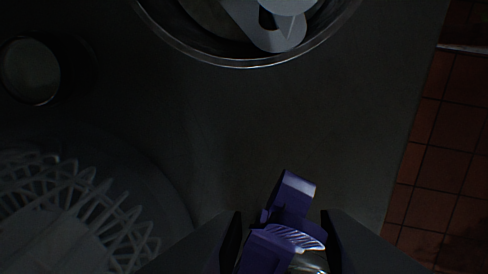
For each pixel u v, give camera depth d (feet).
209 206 1.130
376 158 1.046
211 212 1.134
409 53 0.968
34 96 0.927
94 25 1.022
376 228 1.099
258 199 1.110
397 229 4.294
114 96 1.068
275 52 0.735
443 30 2.582
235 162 1.086
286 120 1.041
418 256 4.356
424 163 4.071
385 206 1.080
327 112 1.025
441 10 0.935
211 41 0.894
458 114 3.908
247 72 1.017
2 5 1.030
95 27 1.023
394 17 0.949
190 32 0.867
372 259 0.259
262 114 1.043
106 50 1.036
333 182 1.075
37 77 0.913
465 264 4.328
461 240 4.259
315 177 1.076
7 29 1.046
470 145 3.978
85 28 1.026
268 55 0.757
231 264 0.334
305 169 1.073
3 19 1.040
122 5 1.001
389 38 0.963
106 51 1.037
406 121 1.012
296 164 1.071
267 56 0.748
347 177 1.067
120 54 1.036
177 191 1.127
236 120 1.054
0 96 1.099
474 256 4.293
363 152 1.045
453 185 4.105
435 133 3.979
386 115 1.013
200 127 1.069
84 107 1.084
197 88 1.040
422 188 4.145
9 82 0.922
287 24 0.659
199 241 0.316
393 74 0.984
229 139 1.070
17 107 1.103
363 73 0.990
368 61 0.981
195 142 1.082
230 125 1.059
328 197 1.088
